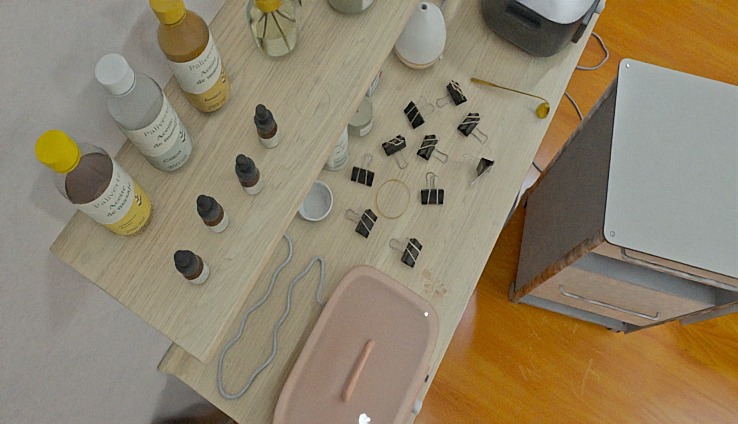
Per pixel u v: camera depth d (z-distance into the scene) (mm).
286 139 635
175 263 540
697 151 1217
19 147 493
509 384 1906
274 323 1116
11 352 613
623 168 1202
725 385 1916
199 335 567
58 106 513
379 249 1165
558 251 1499
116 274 585
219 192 614
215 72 580
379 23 684
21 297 587
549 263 1560
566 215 1495
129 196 539
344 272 1149
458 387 1900
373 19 685
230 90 634
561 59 1311
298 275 1140
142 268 587
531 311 1982
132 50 572
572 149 1572
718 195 1186
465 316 1973
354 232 1175
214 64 572
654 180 1194
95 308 735
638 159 1209
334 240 1169
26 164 509
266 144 619
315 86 656
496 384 1905
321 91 654
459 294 1139
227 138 634
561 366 1927
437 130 1250
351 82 658
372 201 1197
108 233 598
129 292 579
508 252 2047
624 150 1215
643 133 1228
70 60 501
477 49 1316
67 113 528
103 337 790
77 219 602
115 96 485
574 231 1398
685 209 1176
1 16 419
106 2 510
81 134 559
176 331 568
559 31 1189
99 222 544
